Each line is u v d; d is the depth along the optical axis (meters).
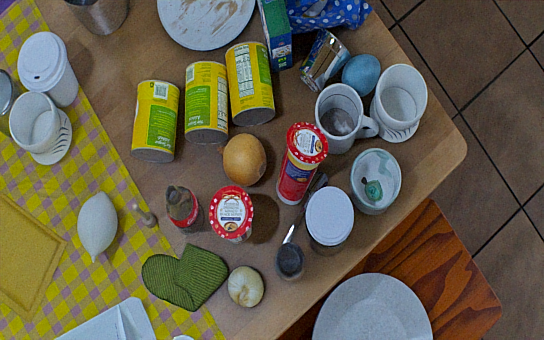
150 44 1.163
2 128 1.079
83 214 1.035
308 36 1.153
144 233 1.095
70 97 1.126
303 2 1.103
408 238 1.358
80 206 1.109
